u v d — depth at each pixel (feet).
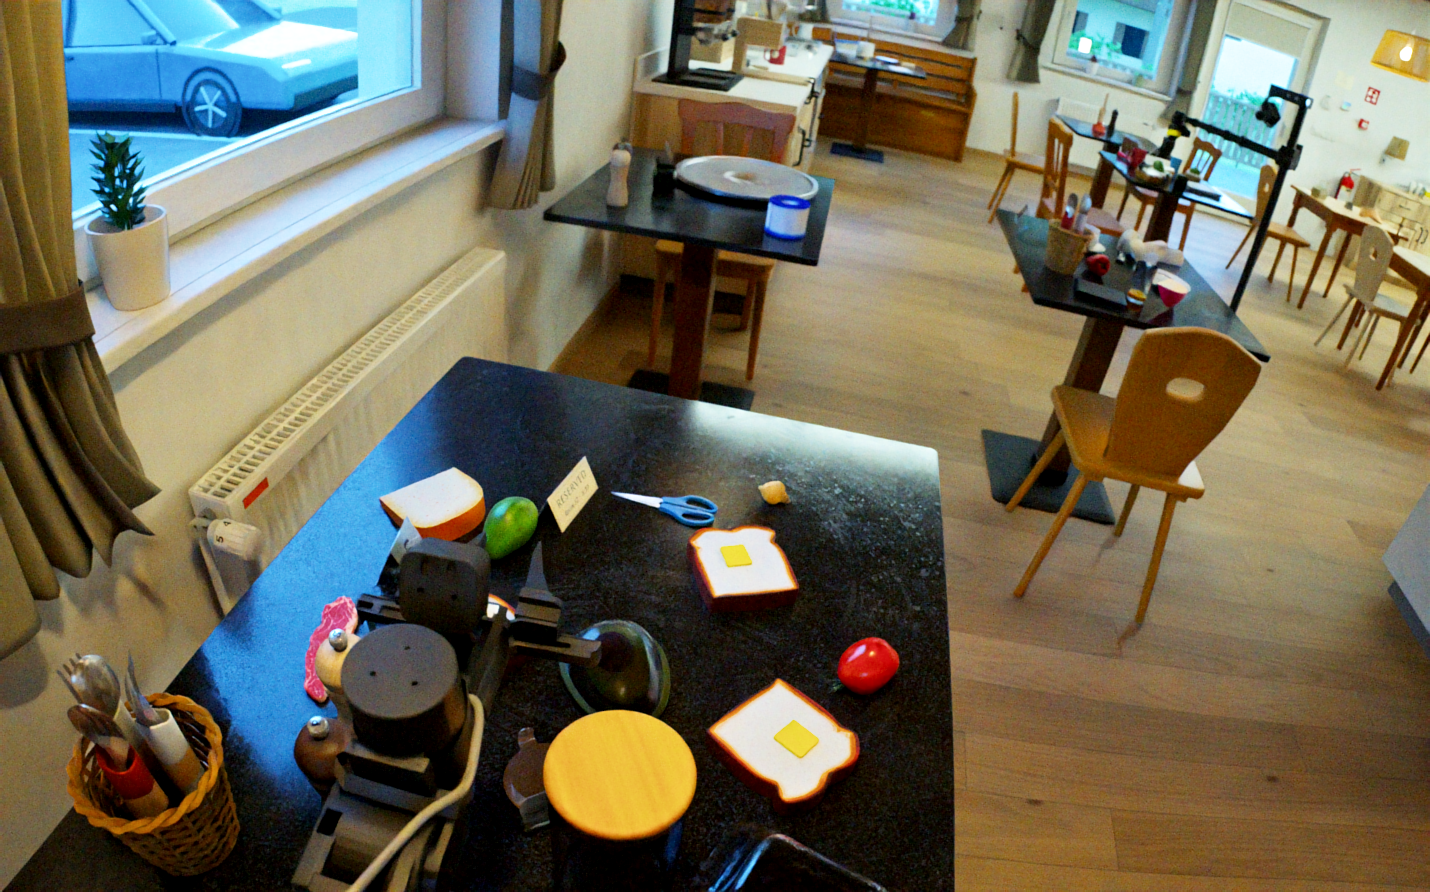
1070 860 4.665
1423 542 6.732
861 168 19.168
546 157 6.618
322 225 3.945
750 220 6.867
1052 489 8.273
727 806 2.301
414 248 5.268
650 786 1.669
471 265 5.749
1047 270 6.873
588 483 3.466
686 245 7.617
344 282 4.504
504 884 1.991
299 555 2.929
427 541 1.471
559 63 6.083
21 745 2.470
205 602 3.679
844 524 3.521
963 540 7.468
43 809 2.584
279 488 3.716
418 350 4.979
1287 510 8.562
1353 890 4.336
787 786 2.297
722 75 10.341
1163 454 5.937
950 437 9.014
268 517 3.670
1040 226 8.096
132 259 2.792
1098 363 7.622
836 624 3.004
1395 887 4.338
